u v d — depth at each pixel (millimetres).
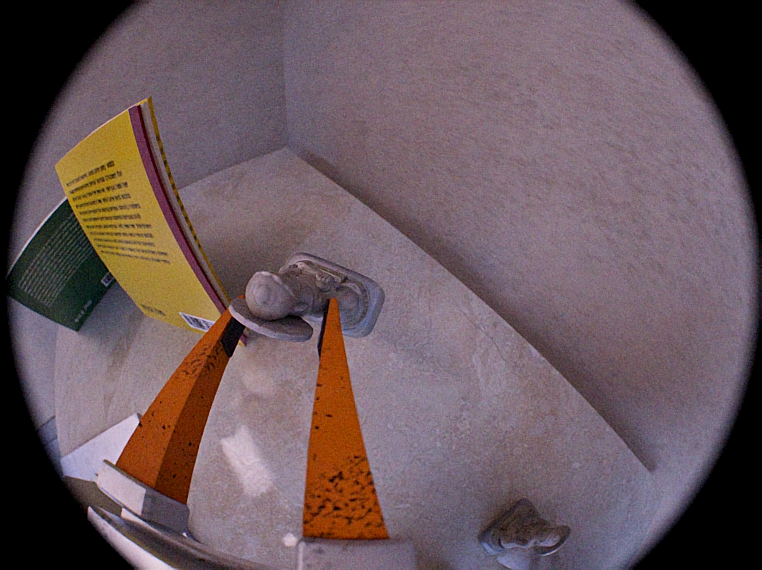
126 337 272
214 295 231
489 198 362
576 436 240
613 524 127
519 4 140
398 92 387
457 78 287
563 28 127
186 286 211
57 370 169
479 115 299
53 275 136
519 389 292
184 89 488
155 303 259
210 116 630
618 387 265
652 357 204
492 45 213
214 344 85
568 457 222
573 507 171
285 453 226
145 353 265
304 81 612
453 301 380
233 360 289
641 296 208
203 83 521
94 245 177
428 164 429
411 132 419
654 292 189
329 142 668
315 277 142
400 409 273
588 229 249
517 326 423
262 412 252
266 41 543
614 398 275
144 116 91
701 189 92
